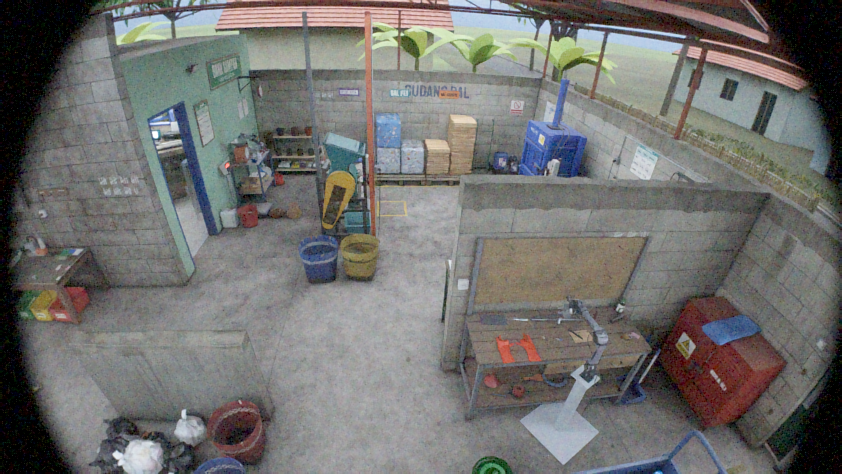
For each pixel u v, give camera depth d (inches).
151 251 163.27
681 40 147.73
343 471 109.30
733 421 123.78
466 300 123.39
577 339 118.53
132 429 108.27
